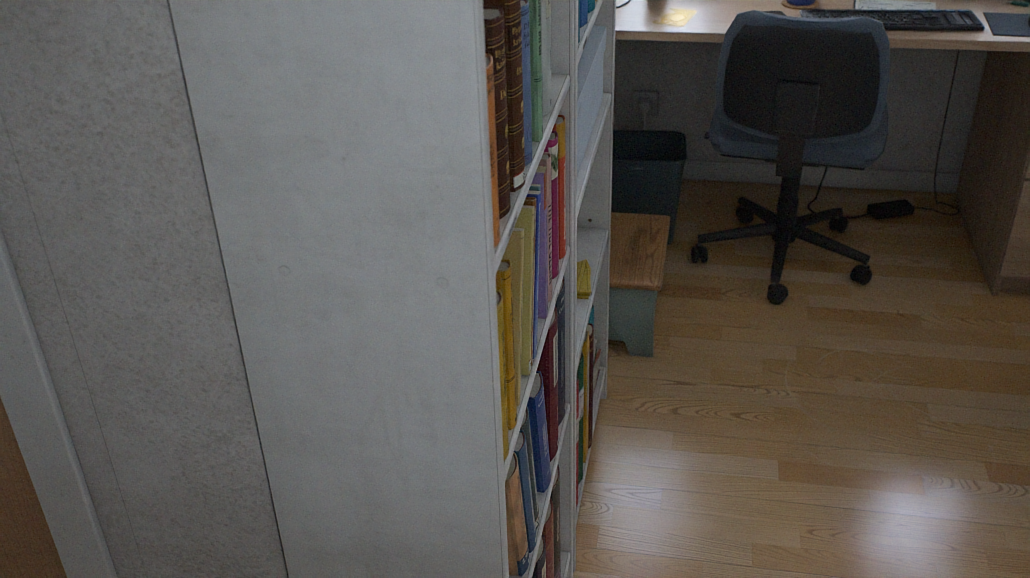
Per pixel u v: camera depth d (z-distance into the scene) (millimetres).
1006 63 2928
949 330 2758
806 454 2354
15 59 977
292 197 996
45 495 1285
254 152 977
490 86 967
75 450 1251
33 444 1239
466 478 1151
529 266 1284
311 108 941
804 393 2544
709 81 3394
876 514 2188
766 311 2860
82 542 1321
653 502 2235
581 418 2063
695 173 3563
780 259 2907
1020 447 2356
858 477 2285
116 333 1138
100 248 1079
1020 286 2896
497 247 1055
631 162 3019
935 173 3292
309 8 890
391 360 1081
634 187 3067
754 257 3112
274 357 1108
